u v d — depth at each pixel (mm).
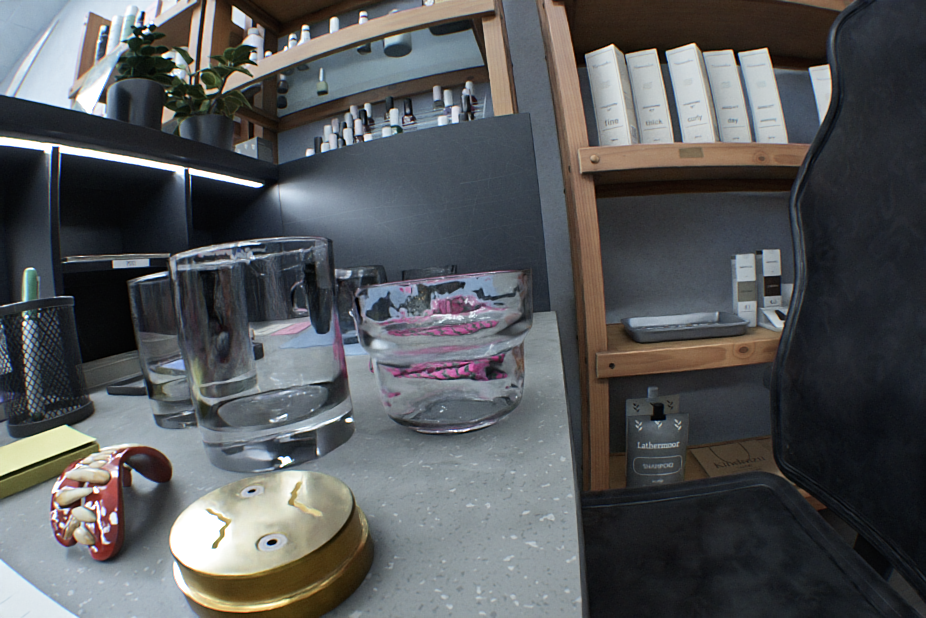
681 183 885
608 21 720
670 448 749
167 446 180
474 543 103
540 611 75
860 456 347
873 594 248
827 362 428
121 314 498
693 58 597
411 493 133
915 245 287
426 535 108
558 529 104
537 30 953
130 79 403
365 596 83
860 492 344
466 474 144
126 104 409
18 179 278
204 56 779
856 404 362
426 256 633
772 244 923
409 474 147
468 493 130
